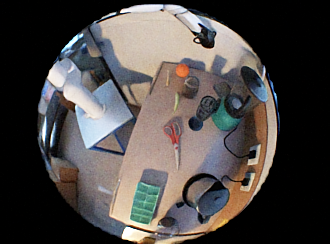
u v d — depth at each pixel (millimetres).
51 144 1331
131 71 857
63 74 274
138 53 648
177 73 570
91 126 607
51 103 1276
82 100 443
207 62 558
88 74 898
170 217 372
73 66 363
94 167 1350
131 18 358
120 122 600
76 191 1216
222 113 418
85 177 1304
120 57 713
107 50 647
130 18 357
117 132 1219
